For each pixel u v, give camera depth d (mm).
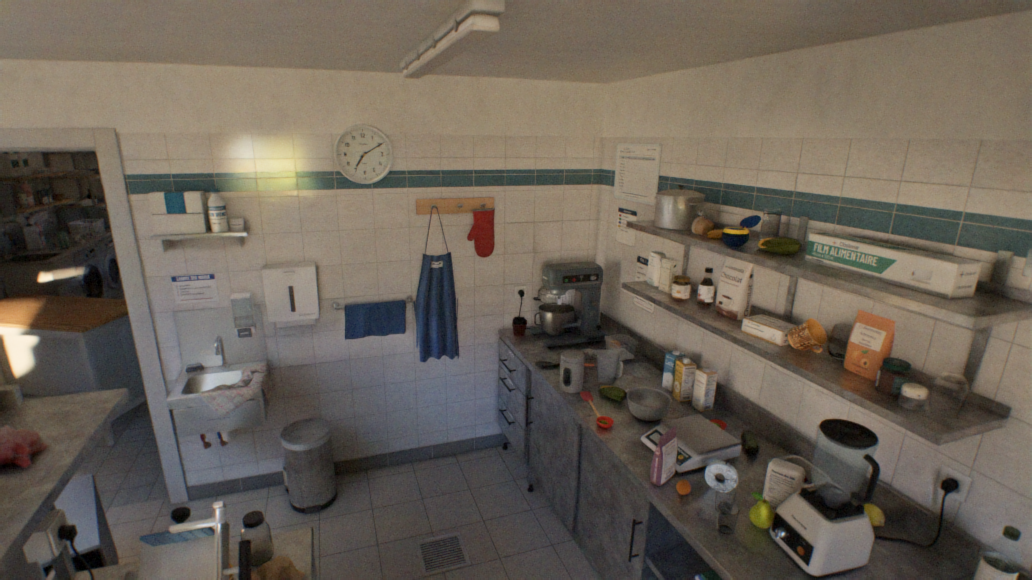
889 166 1650
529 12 1451
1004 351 1395
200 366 2858
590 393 2567
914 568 1514
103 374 3547
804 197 1962
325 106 2755
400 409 3398
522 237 3338
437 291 3173
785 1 1283
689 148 2557
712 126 2393
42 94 2348
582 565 2675
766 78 2078
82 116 2421
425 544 2802
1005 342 1391
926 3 1255
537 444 3000
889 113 1634
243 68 2583
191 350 2863
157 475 3333
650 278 2658
